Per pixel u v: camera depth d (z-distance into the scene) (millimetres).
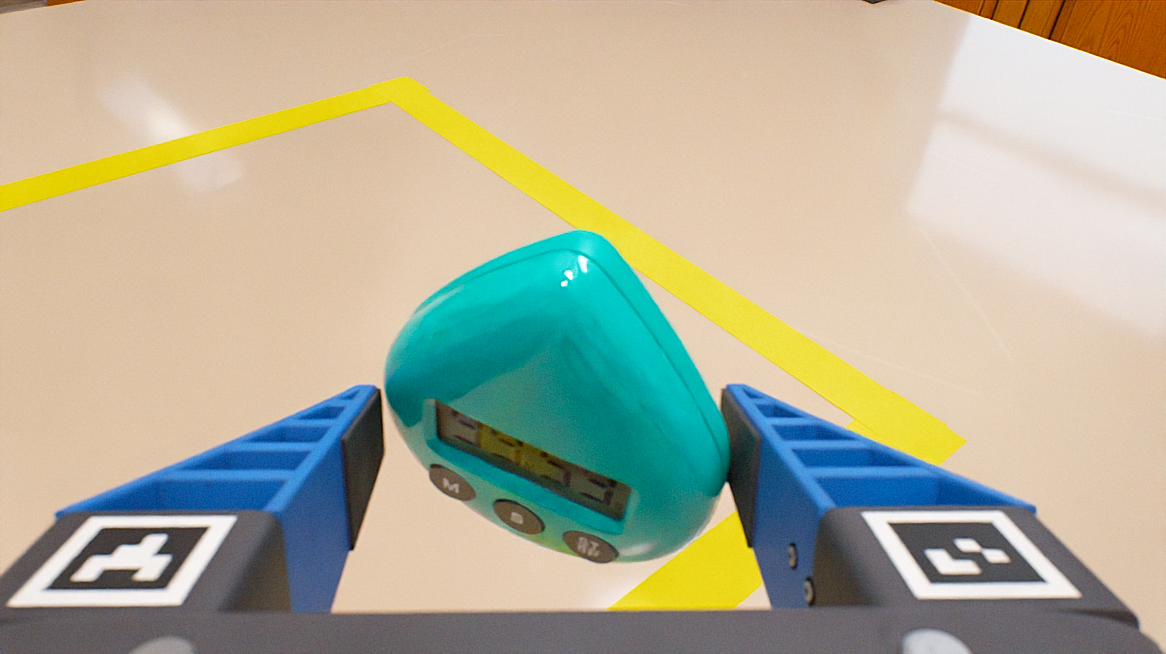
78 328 449
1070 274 540
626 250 532
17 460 380
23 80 664
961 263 543
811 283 517
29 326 448
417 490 380
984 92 751
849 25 860
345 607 334
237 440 140
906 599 96
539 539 182
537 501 169
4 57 693
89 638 79
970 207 597
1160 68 1569
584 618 82
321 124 637
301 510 122
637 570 355
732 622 82
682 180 603
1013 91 756
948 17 895
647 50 781
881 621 82
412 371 159
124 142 600
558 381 140
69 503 364
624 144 639
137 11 783
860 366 461
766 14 871
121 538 106
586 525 168
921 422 430
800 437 152
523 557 356
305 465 129
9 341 438
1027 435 428
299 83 687
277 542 112
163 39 738
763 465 145
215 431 400
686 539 164
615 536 167
